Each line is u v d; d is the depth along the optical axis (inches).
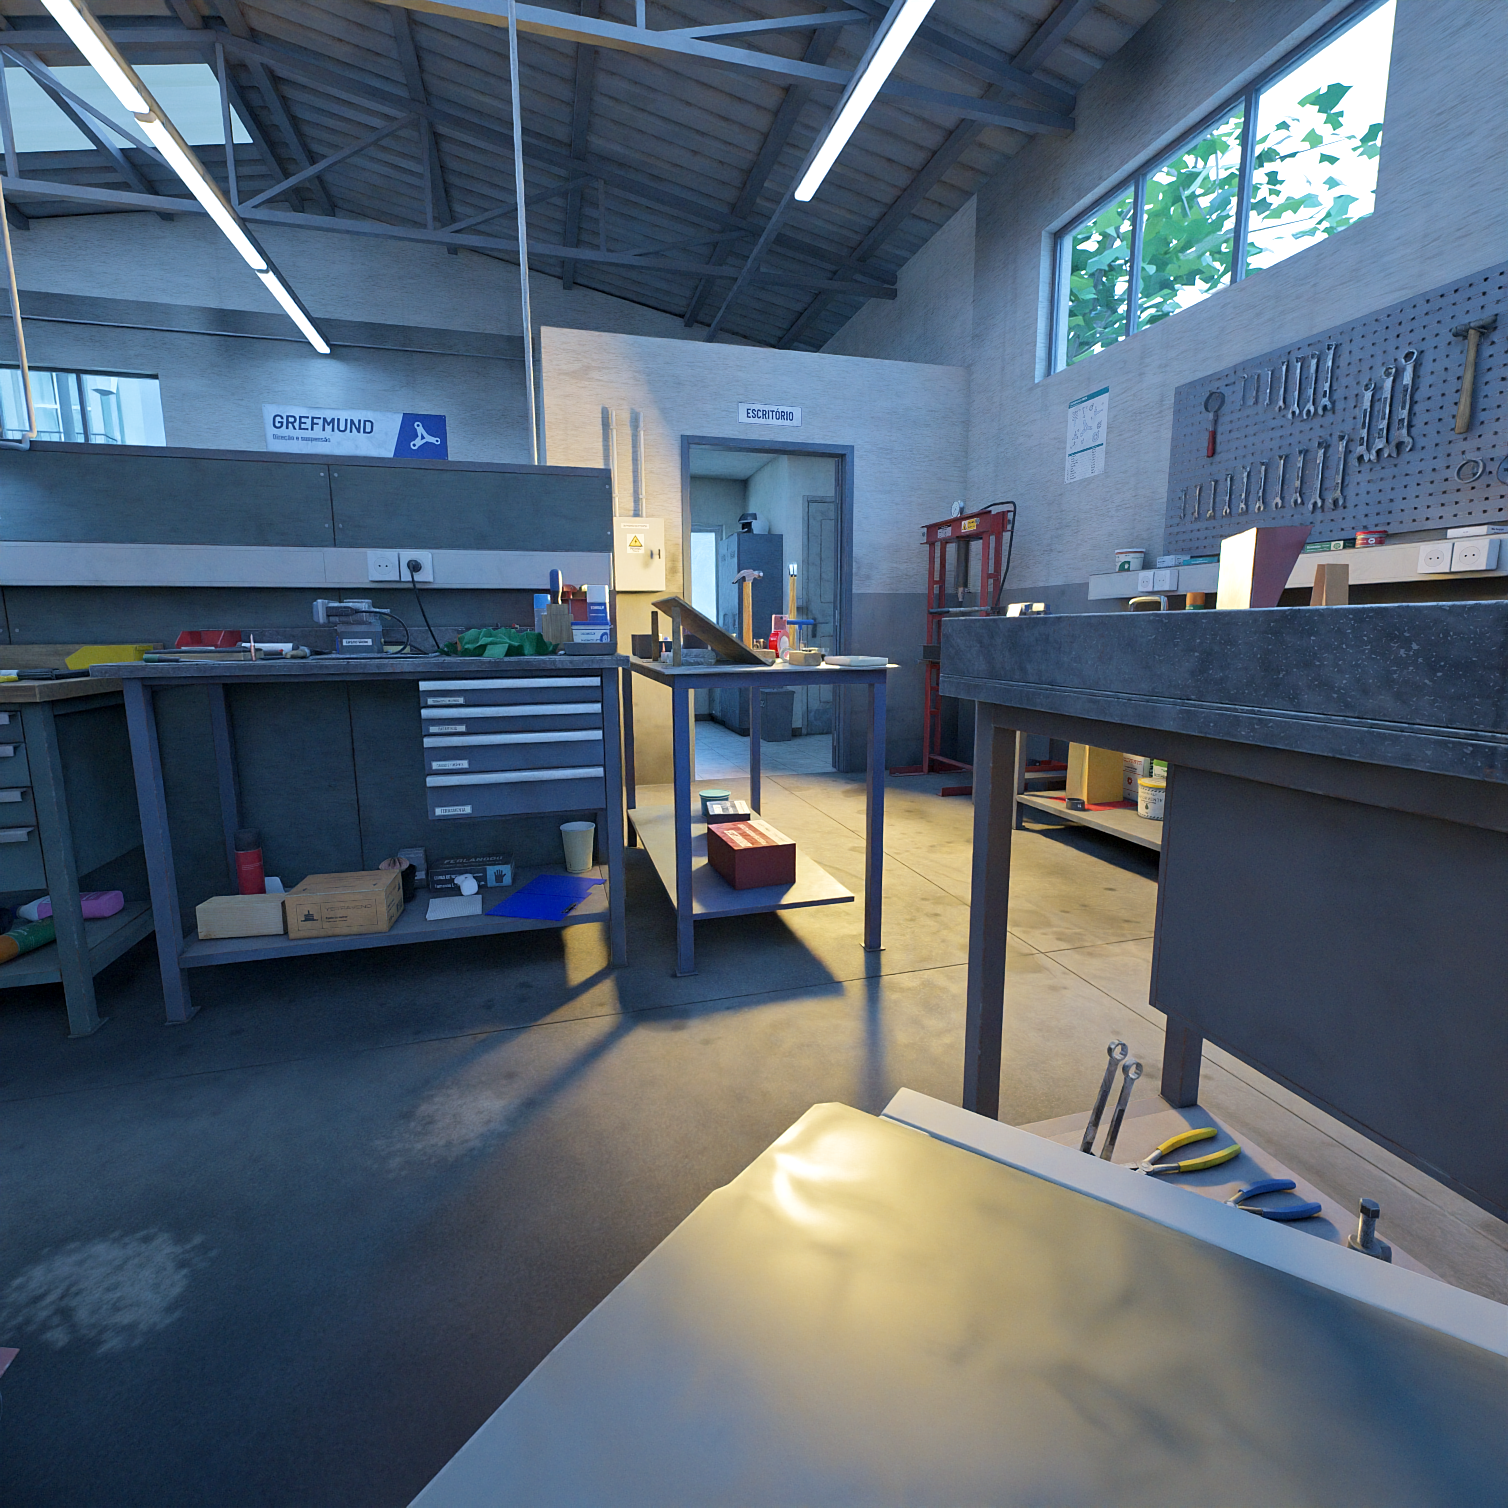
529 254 198.97
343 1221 48.15
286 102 201.76
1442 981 21.94
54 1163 53.65
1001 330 177.36
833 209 206.32
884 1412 11.64
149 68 186.53
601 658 76.37
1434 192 92.27
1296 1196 40.70
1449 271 91.17
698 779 189.57
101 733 77.79
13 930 72.42
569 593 90.54
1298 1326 13.60
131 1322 41.20
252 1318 41.38
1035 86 147.61
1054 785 166.63
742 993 77.92
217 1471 33.84
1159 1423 11.52
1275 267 112.18
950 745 204.47
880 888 87.22
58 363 237.21
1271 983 27.19
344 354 257.83
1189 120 126.80
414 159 217.90
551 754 78.69
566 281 267.25
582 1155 54.04
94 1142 55.83
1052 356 165.33
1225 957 29.00
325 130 211.30
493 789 77.61
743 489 301.71
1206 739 27.45
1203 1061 65.10
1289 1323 13.66
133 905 85.76
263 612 88.15
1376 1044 23.79
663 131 186.78
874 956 86.46
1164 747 29.33
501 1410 11.69
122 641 84.80
